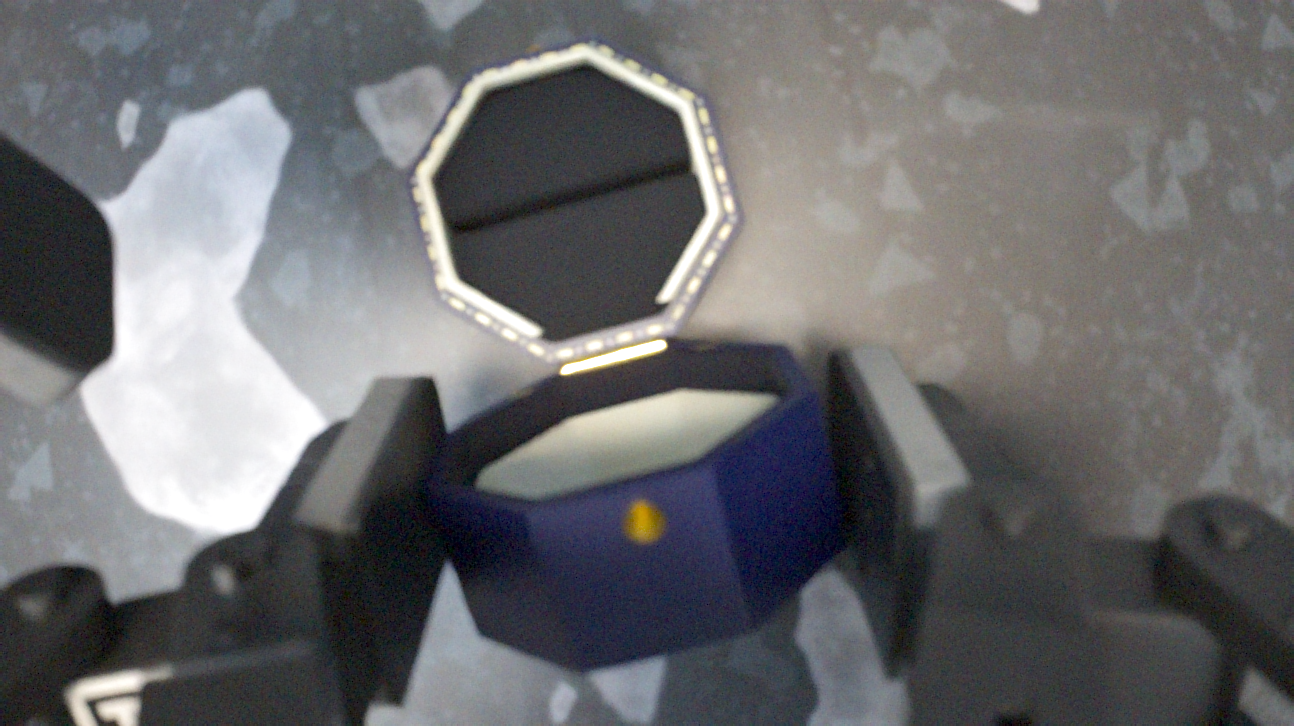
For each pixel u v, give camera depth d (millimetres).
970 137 154
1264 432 153
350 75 158
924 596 83
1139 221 153
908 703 52
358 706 86
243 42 159
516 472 128
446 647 162
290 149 159
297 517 88
